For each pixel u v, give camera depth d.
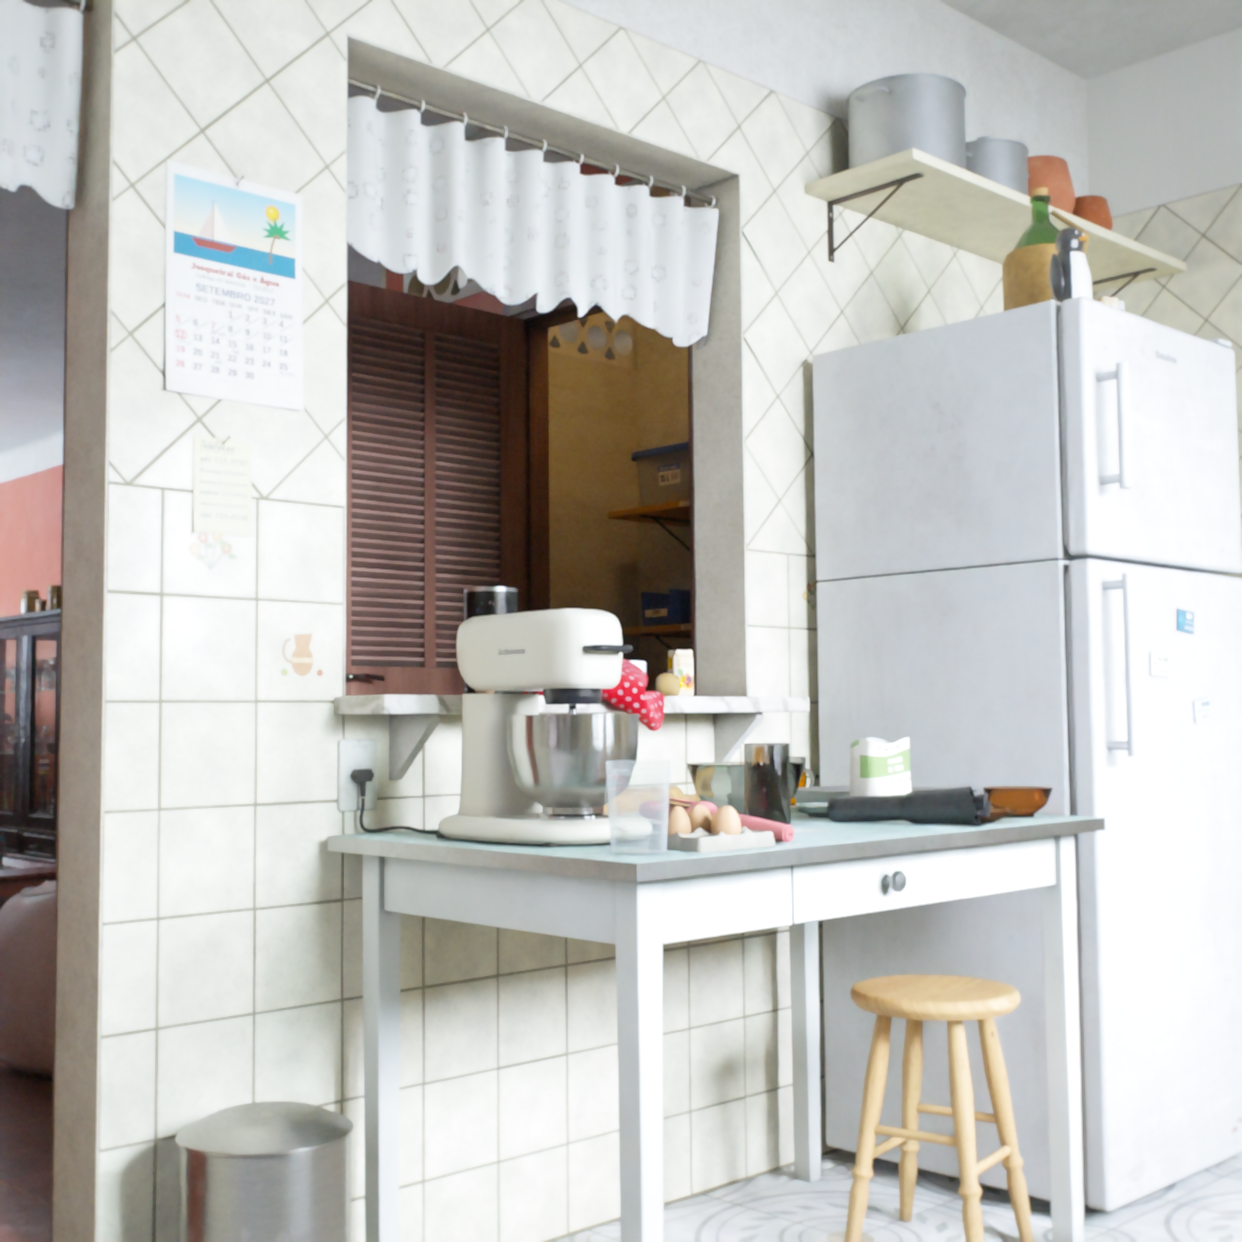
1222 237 4.025
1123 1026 2.835
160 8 2.363
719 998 3.099
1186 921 3.024
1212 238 4.045
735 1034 3.126
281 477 2.465
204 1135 2.131
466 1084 2.652
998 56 4.028
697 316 3.302
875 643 3.200
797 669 3.323
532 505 4.497
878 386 3.221
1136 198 4.212
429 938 2.615
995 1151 2.692
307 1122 2.160
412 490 4.176
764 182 3.337
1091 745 2.831
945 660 3.072
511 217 2.964
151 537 2.305
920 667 3.115
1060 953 2.706
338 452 2.544
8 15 2.261
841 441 3.287
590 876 2.003
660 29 3.140
